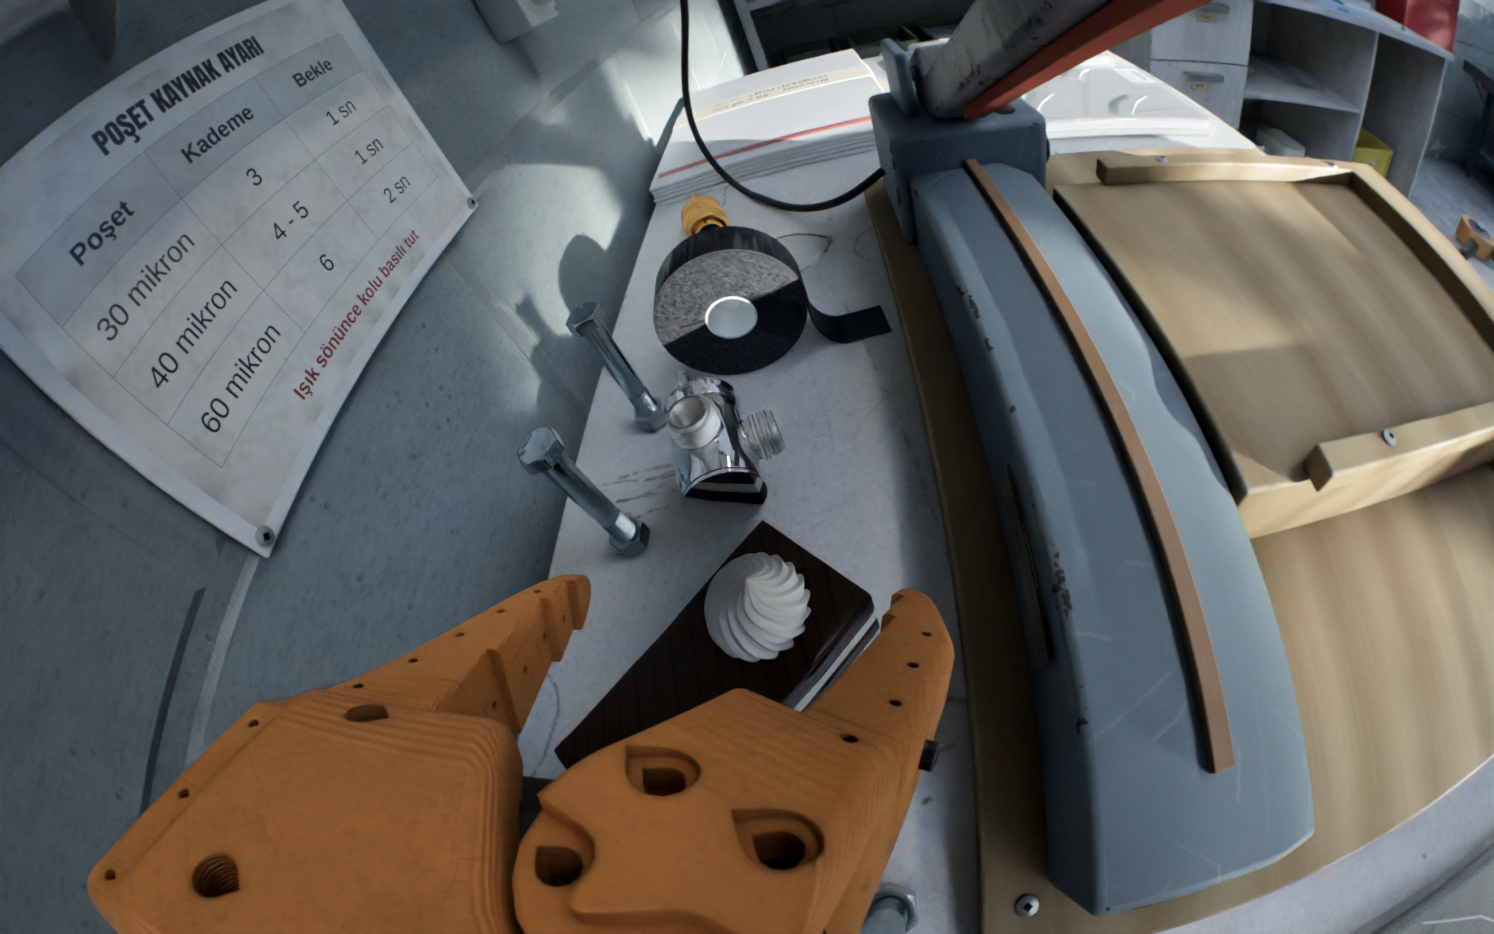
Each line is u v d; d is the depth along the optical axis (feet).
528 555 0.914
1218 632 0.324
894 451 0.795
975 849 0.460
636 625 0.771
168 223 0.308
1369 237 0.442
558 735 0.703
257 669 0.400
